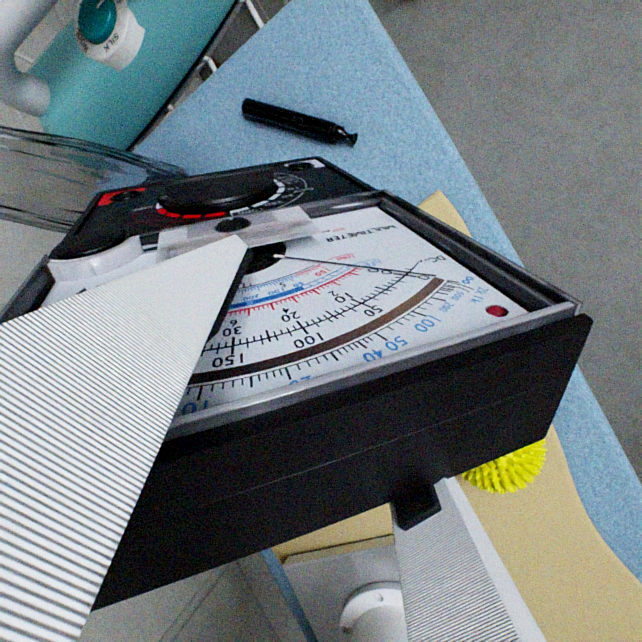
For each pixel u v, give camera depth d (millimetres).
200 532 51
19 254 444
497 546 308
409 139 294
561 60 960
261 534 56
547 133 992
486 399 57
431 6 1049
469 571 52
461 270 79
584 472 279
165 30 321
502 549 306
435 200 292
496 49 1008
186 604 414
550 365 58
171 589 409
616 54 918
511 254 281
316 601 355
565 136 979
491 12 1000
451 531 58
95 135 365
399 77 291
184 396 54
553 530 291
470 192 284
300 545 374
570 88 961
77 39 323
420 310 68
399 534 65
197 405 52
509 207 1047
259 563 531
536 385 60
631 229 954
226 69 340
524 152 1017
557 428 282
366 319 67
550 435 284
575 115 965
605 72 930
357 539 352
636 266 960
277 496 52
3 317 68
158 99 369
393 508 69
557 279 1027
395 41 1094
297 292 76
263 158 338
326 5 302
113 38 309
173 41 331
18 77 314
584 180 977
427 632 50
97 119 354
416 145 293
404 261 84
